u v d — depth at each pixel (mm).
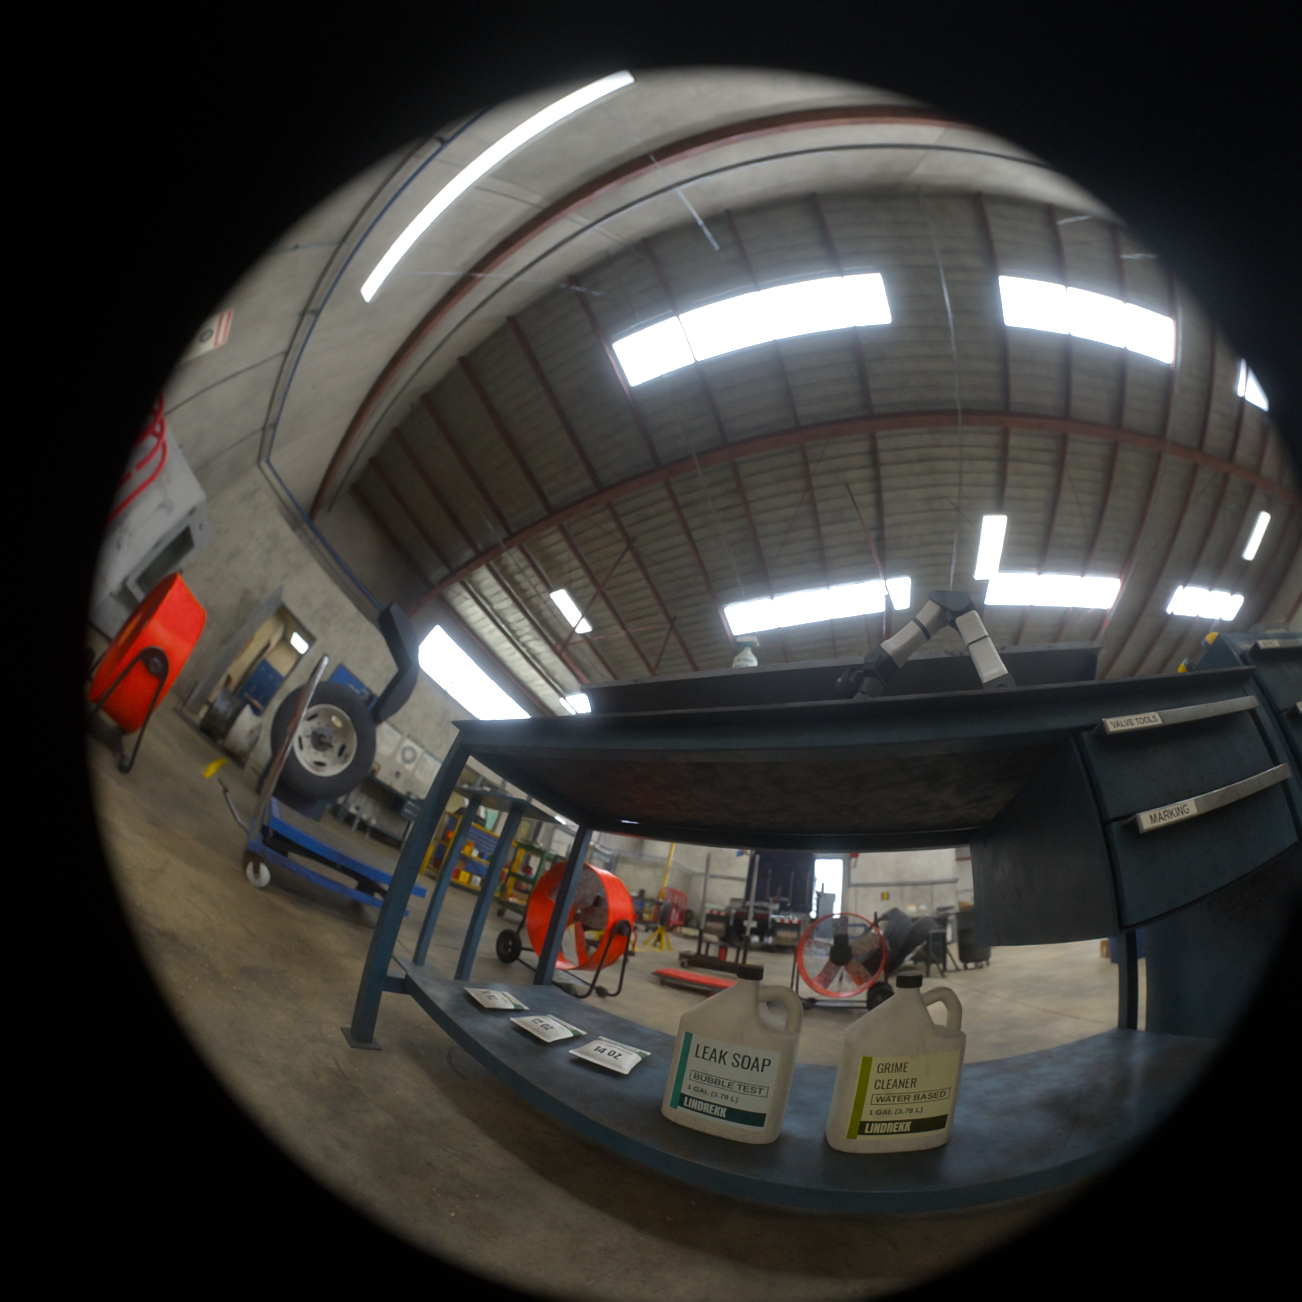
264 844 578
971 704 379
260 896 427
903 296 3011
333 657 3519
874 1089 250
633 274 3239
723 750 485
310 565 2987
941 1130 170
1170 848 156
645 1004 1468
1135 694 275
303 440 2302
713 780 689
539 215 1253
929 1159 133
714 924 7593
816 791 655
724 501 6964
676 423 5681
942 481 5704
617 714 554
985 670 556
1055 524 5178
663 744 525
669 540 7859
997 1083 263
